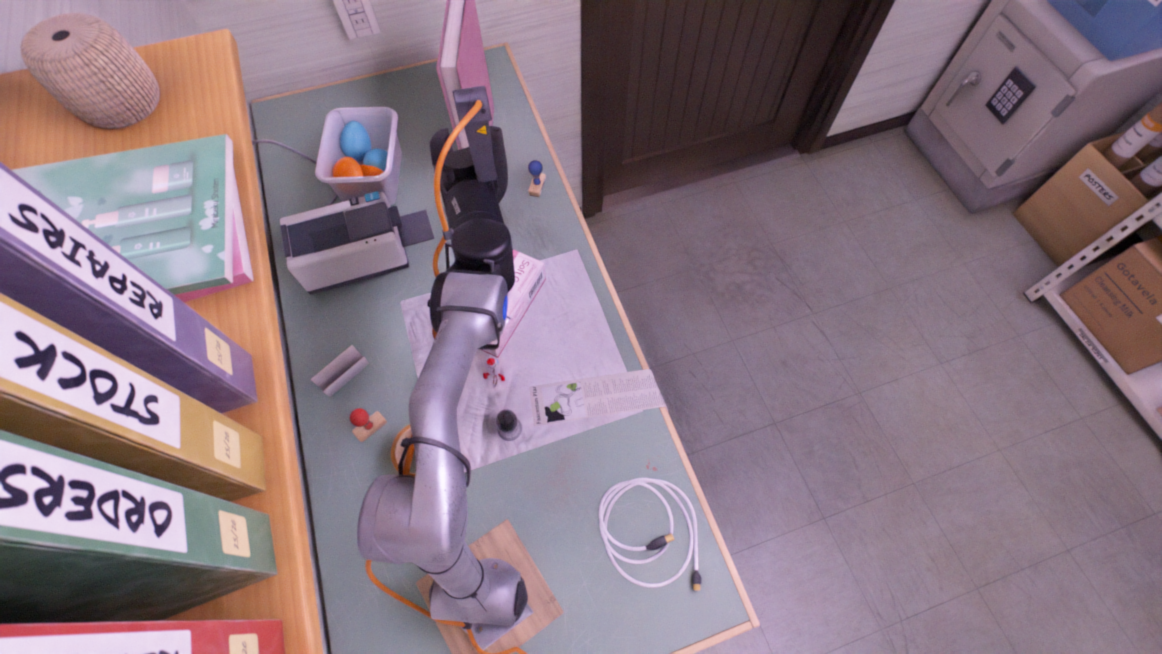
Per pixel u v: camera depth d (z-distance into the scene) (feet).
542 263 3.500
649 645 2.795
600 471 3.155
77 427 0.842
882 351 6.361
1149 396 5.843
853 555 5.447
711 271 6.794
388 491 1.511
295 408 3.389
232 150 1.668
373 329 3.519
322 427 3.252
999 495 5.699
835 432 5.960
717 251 6.916
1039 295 6.500
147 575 0.930
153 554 0.878
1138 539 5.535
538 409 3.300
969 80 6.445
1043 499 5.686
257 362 1.436
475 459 3.176
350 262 3.456
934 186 7.361
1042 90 5.837
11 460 0.698
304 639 1.175
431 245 3.787
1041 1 5.835
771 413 6.044
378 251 3.456
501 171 2.553
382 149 3.902
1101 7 5.400
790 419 6.017
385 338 3.493
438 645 2.790
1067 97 5.631
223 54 1.907
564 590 2.897
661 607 2.867
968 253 6.925
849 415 6.040
